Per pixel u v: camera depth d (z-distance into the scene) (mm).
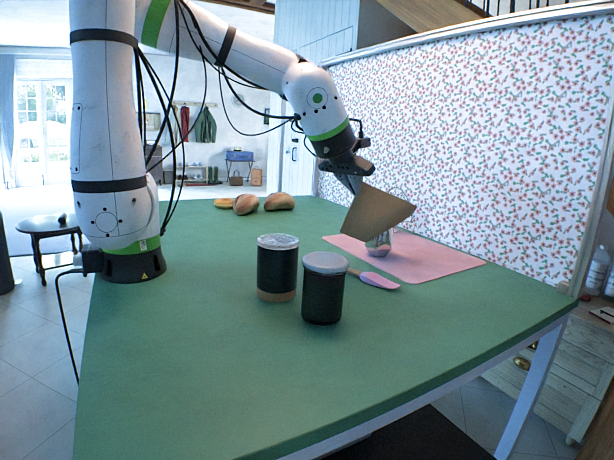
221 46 673
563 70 760
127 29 473
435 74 1136
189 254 905
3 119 5322
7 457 969
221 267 836
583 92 725
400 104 1303
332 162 784
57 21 4042
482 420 1378
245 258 908
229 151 7412
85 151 474
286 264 664
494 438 1273
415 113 1239
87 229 507
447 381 504
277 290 673
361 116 1525
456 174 1103
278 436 364
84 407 365
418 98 1218
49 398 1285
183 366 468
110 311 588
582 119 737
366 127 1501
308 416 397
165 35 625
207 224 1205
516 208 924
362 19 2213
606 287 1284
